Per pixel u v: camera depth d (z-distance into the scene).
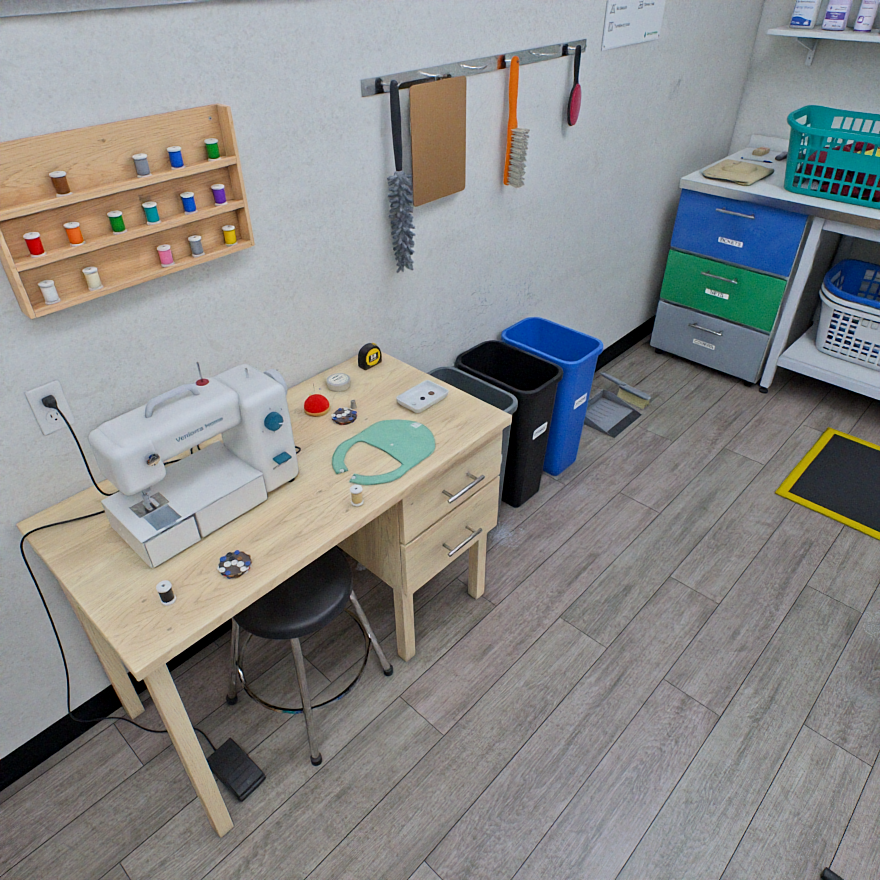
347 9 1.587
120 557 1.414
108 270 1.420
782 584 2.291
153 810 1.725
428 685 2.001
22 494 1.491
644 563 2.375
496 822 1.690
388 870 1.607
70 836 1.677
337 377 1.933
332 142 1.708
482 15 1.900
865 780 1.762
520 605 2.234
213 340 1.689
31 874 1.610
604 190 2.768
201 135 1.448
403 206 1.902
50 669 1.735
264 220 1.656
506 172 2.208
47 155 1.252
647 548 2.433
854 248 3.320
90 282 1.376
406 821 1.695
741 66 3.222
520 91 2.147
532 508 2.609
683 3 2.630
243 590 1.338
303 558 1.407
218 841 1.664
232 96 1.471
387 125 1.813
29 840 1.671
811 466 2.778
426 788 1.760
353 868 1.612
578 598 2.254
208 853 1.642
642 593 2.268
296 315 1.851
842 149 2.604
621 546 2.442
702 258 3.127
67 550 1.432
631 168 2.856
